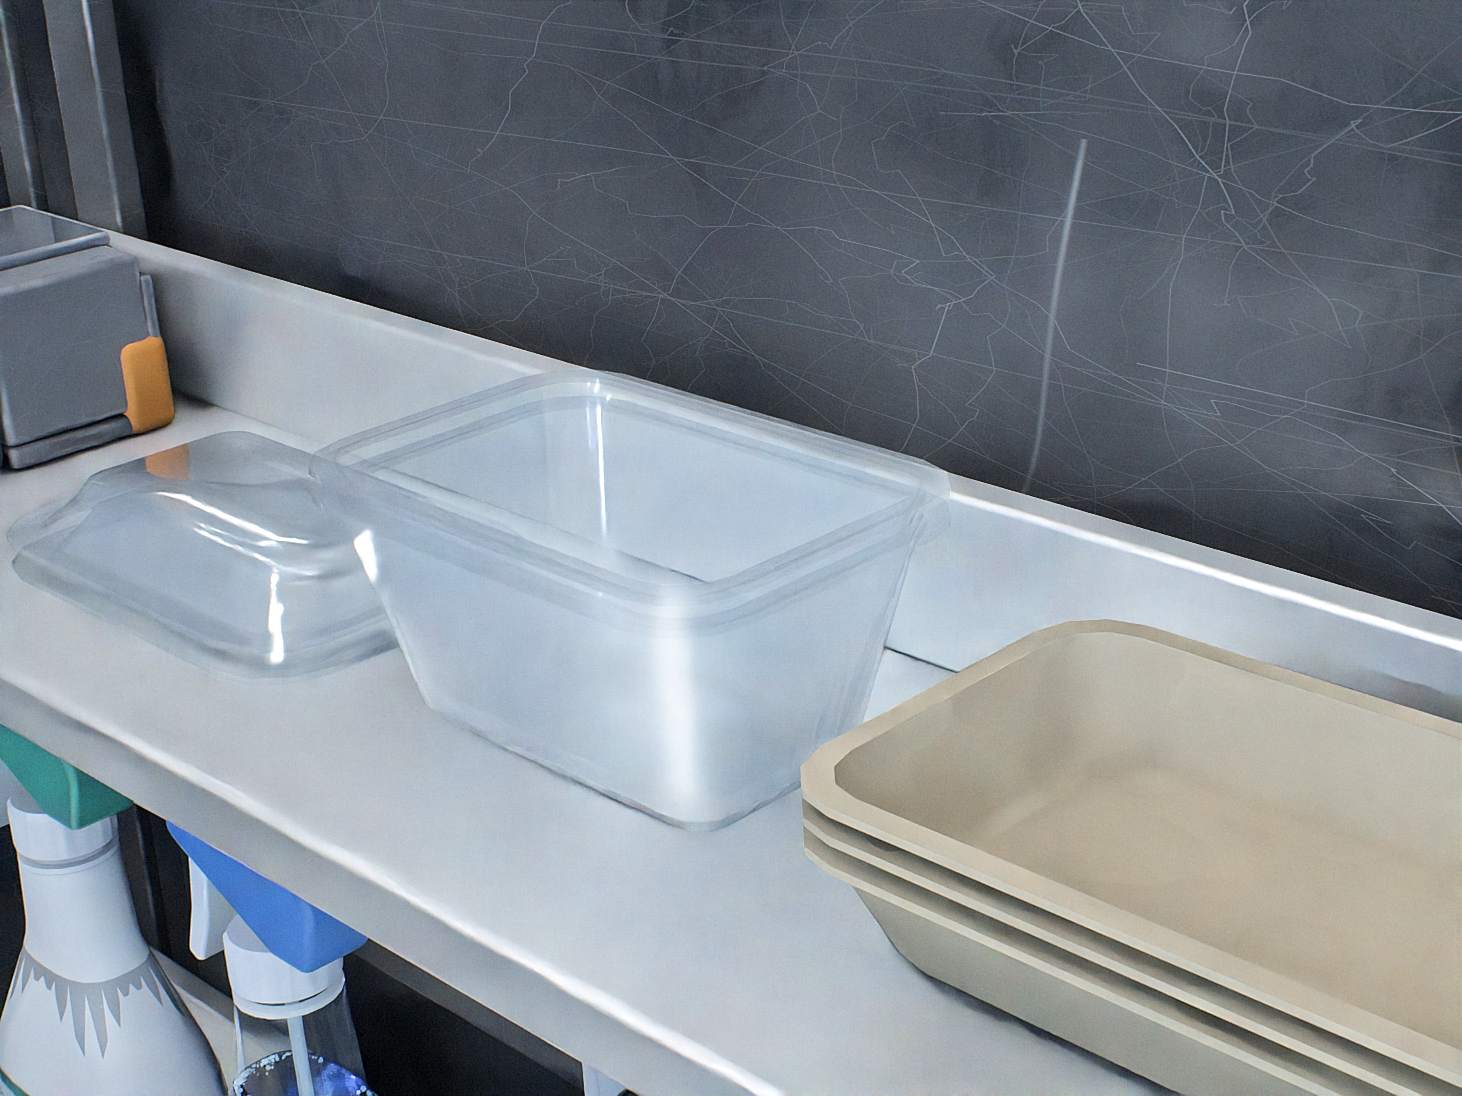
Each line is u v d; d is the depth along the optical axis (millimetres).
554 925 501
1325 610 513
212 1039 988
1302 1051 388
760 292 666
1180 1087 429
